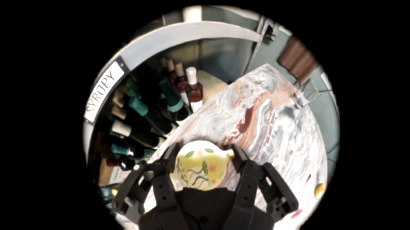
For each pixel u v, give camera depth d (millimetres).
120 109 136
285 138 134
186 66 488
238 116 139
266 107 150
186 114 319
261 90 164
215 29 65
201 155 88
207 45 401
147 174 53
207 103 142
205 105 141
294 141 134
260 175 62
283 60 318
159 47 52
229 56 676
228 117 137
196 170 83
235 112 140
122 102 167
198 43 340
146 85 361
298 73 293
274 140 131
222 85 554
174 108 257
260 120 140
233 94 152
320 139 151
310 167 114
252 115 141
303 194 86
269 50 358
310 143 137
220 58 635
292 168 116
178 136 124
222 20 170
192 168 84
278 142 130
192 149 90
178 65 203
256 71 191
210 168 85
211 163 86
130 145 193
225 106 142
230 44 493
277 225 66
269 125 139
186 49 343
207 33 70
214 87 544
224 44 465
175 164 84
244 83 165
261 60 532
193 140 124
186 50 351
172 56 329
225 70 894
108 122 169
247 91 158
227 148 123
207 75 582
